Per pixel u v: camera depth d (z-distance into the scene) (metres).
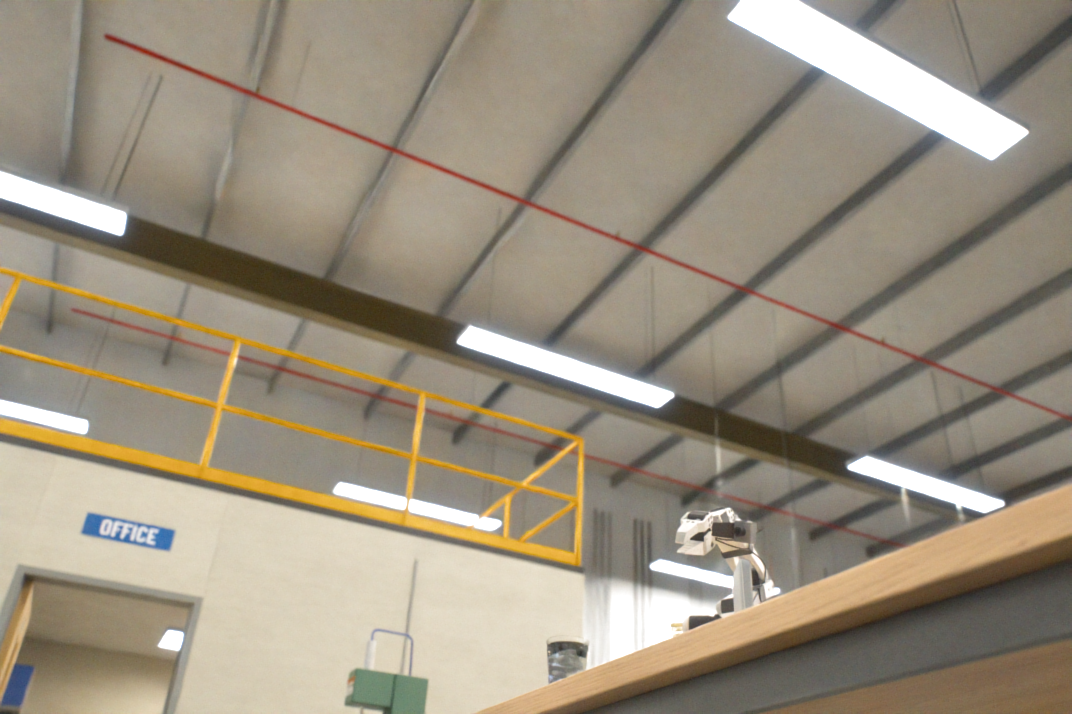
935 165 9.082
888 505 15.762
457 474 14.251
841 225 9.615
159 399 12.521
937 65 8.050
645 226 10.076
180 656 5.119
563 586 6.520
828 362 12.270
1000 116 6.240
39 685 8.389
